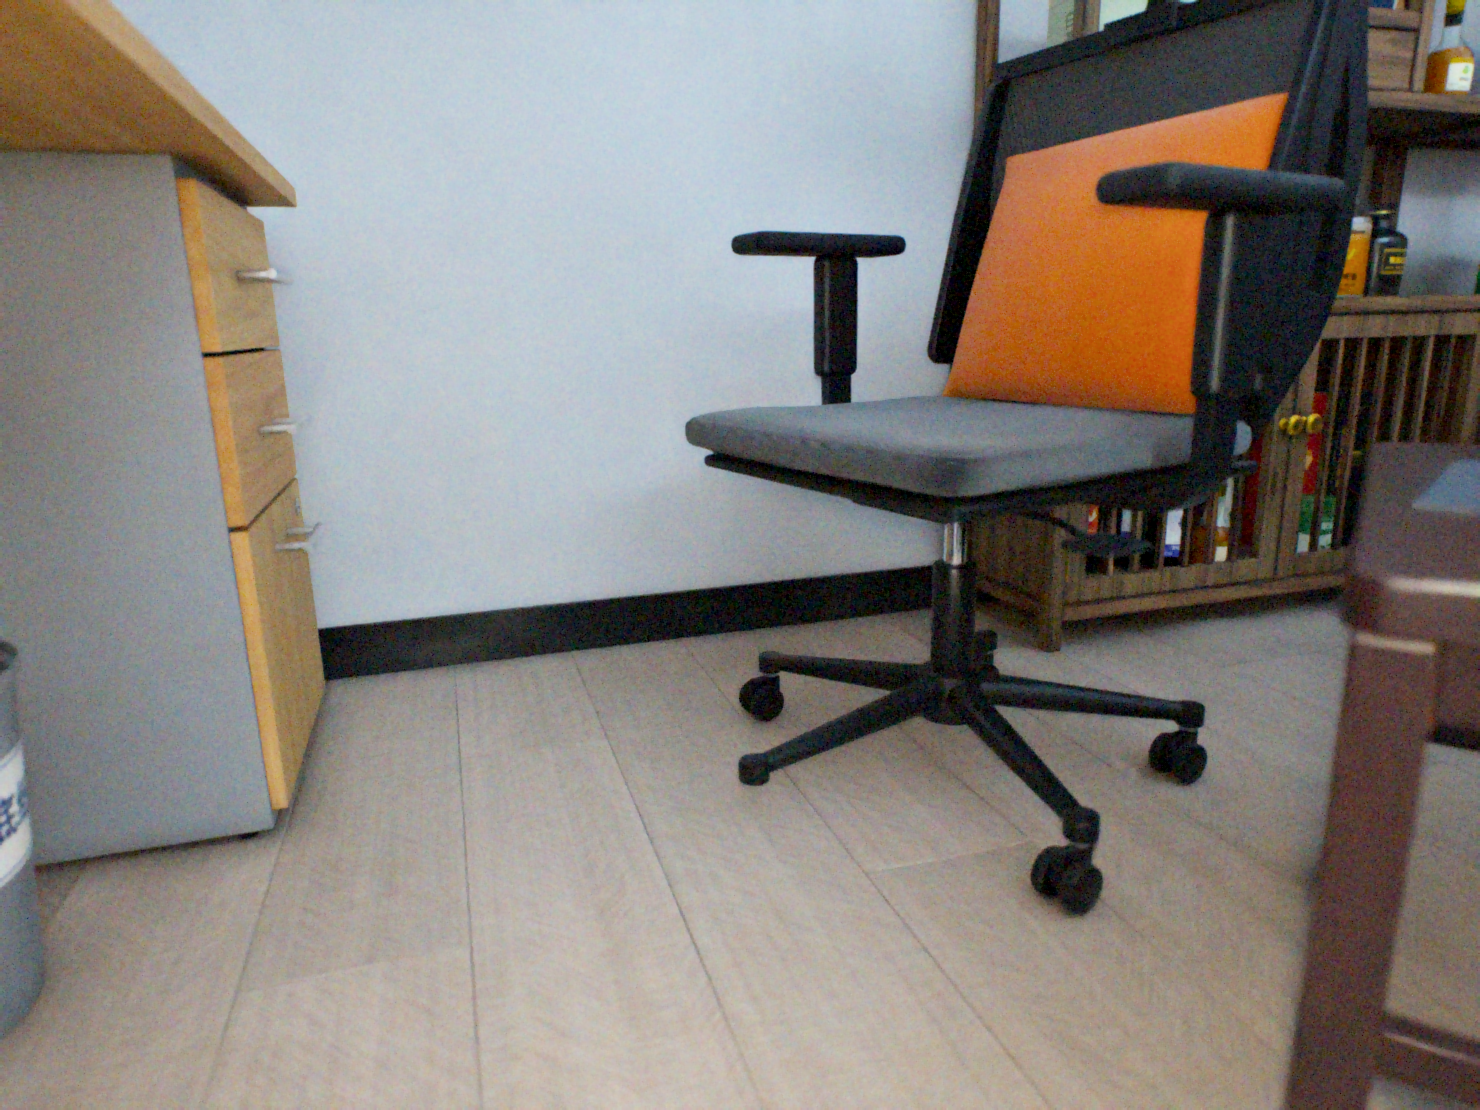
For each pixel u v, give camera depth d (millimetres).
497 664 1629
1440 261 2085
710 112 1562
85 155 891
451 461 1564
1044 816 1095
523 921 923
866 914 922
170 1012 810
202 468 979
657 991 822
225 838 1087
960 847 1035
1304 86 952
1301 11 990
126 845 1039
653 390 1636
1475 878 958
